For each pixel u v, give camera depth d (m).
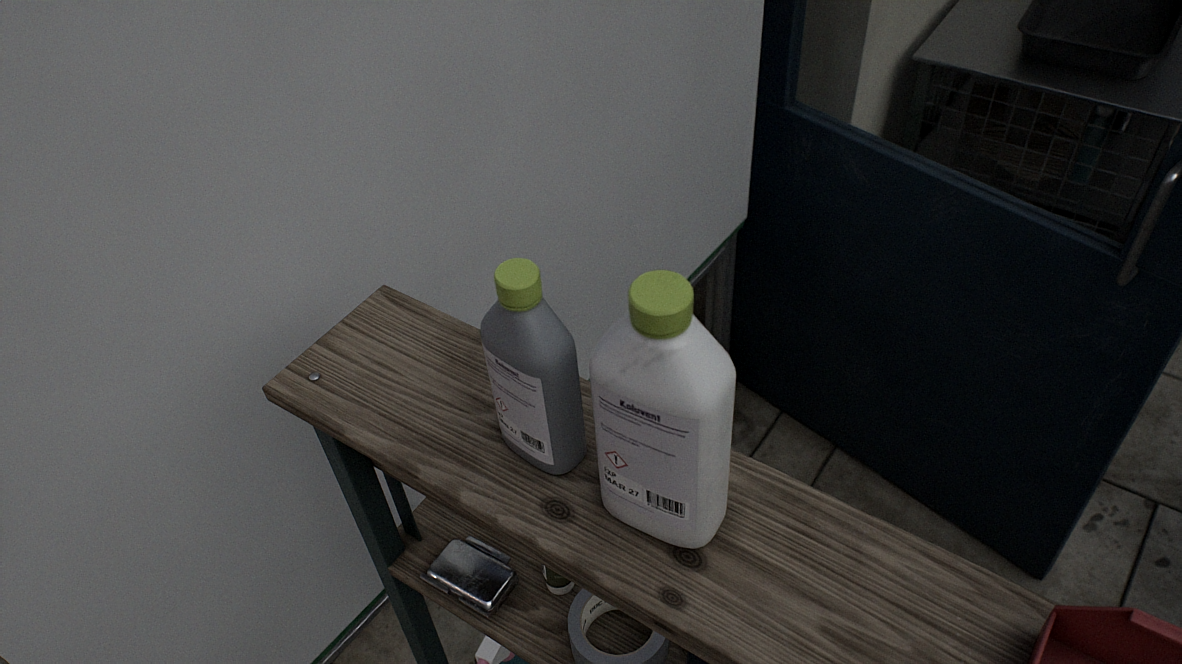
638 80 1.518
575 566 0.740
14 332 0.861
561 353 0.699
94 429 0.971
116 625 1.108
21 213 0.822
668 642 1.008
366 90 1.070
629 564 0.737
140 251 0.927
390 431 0.841
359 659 2.263
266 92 0.966
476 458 0.815
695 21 1.585
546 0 1.256
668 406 0.619
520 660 1.377
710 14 1.615
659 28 1.505
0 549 0.944
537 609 1.058
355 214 1.135
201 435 1.088
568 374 0.717
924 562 0.724
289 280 1.095
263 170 1.003
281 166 1.019
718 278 2.219
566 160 1.447
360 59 1.045
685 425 0.626
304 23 0.969
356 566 1.450
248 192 0.999
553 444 0.763
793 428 2.648
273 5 0.932
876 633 0.688
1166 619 2.217
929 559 0.726
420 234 1.245
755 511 0.763
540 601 1.064
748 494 0.774
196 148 0.929
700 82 1.686
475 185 1.294
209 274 1.003
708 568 0.731
